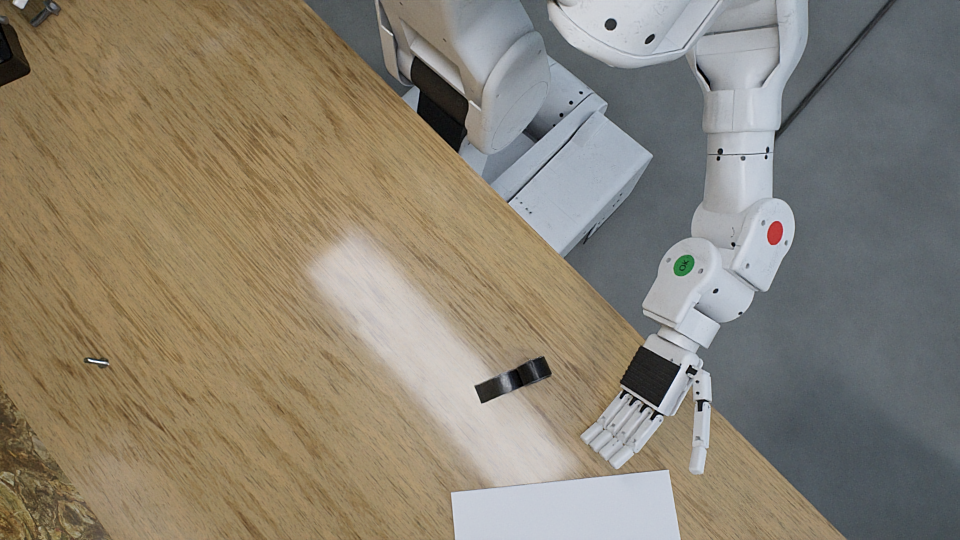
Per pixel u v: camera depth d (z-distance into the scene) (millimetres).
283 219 934
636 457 844
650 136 1789
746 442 847
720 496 830
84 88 992
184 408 866
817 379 1613
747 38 705
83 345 889
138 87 991
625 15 482
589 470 840
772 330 1646
